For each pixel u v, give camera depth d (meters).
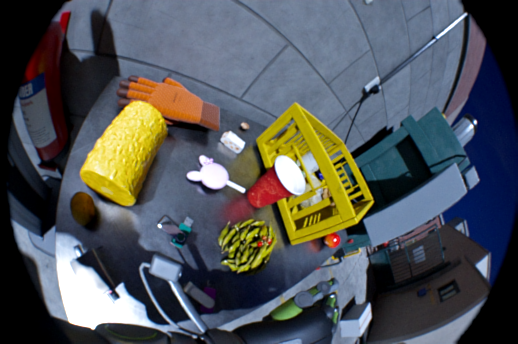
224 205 0.274
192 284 0.155
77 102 0.188
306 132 0.320
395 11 0.182
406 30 0.235
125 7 0.098
